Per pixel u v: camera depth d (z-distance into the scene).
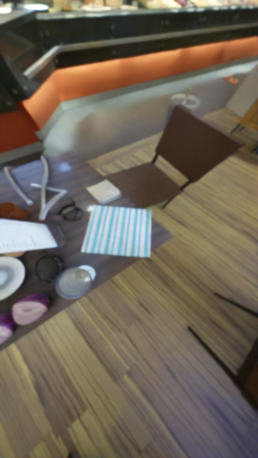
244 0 2.180
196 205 1.336
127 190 0.842
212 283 1.019
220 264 1.086
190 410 0.727
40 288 0.350
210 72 2.947
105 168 1.506
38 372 0.766
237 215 1.304
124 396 0.739
